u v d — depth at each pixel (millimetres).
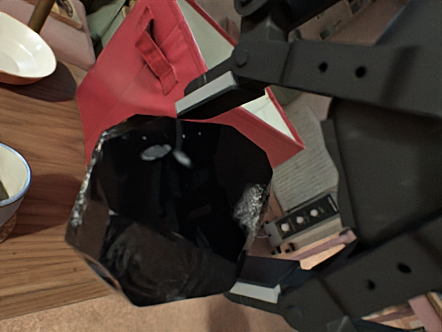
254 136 355
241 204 96
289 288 87
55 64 430
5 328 618
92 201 74
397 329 82
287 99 2228
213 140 108
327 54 61
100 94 425
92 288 647
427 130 55
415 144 56
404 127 58
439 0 51
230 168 104
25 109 400
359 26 2090
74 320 730
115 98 392
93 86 446
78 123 465
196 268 79
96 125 422
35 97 426
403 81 50
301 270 97
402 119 58
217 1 1639
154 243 75
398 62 52
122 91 382
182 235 77
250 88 98
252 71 82
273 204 2256
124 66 387
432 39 53
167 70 314
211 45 515
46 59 439
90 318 762
